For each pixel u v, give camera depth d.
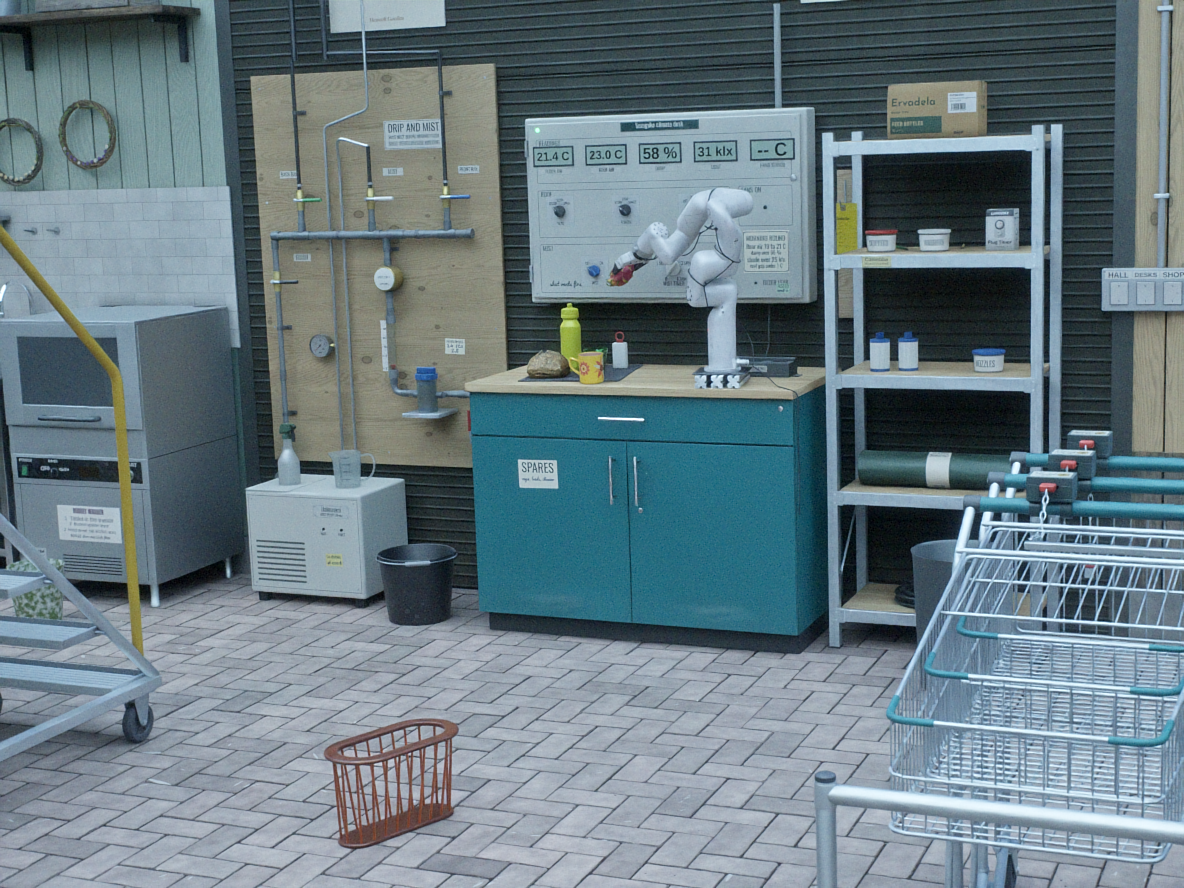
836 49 6.372
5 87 7.793
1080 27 6.044
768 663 6.140
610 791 4.988
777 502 6.108
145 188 7.577
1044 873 4.343
